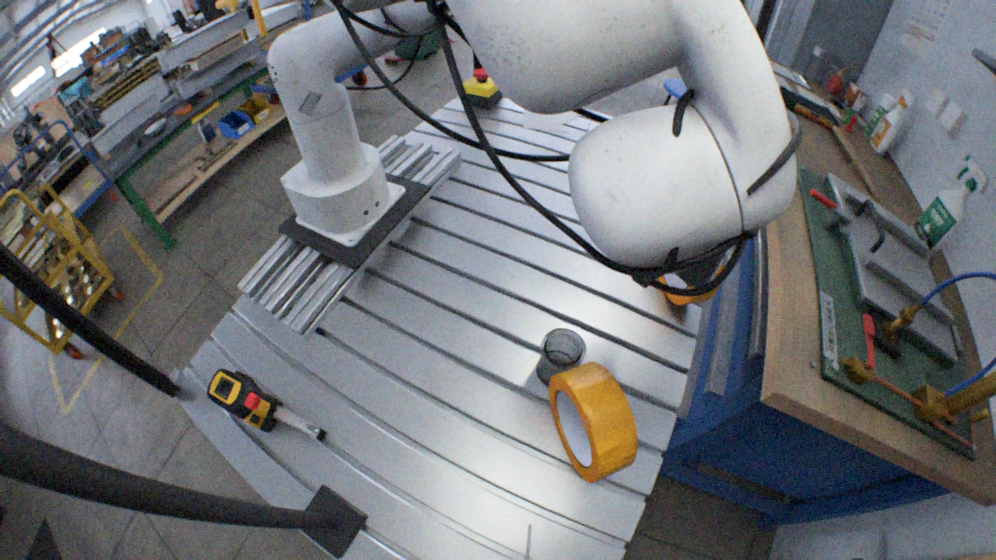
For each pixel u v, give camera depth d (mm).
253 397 333
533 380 410
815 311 396
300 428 363
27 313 842
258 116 1992
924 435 257
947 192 377
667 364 422
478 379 412
